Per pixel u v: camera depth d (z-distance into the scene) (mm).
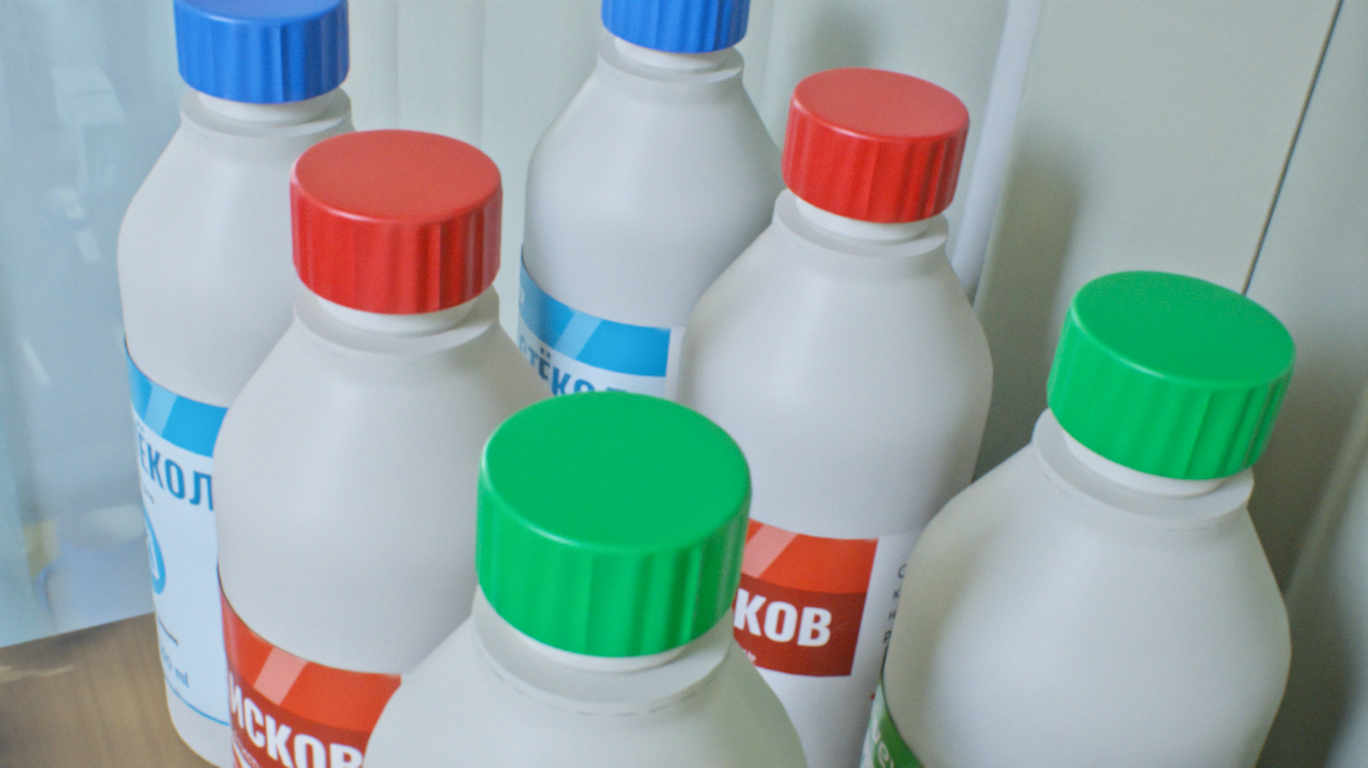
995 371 407
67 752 419
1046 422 271
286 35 323
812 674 354
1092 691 256
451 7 721
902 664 284
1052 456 263
